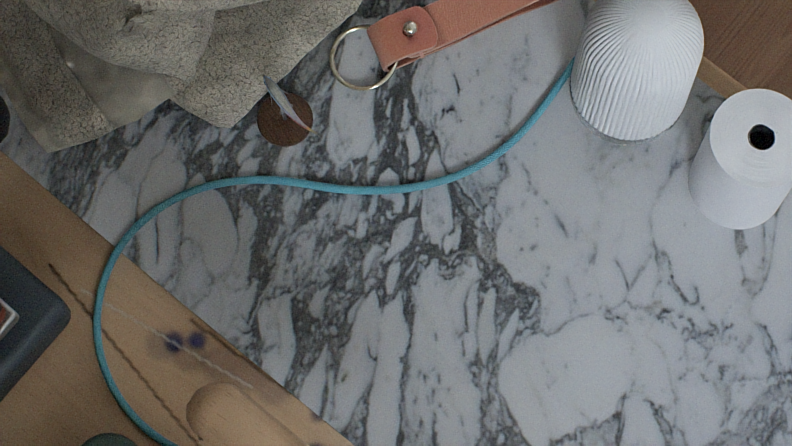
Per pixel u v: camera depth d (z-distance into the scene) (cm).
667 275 70.0
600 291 69.8
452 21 72.7
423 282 70.1
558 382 68.8
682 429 68.1
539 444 68.1
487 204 71.0
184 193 70.9
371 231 70.7
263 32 71.7
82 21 66.9
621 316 69.5
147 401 69.0
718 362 68.9
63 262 70.7
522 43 73.0
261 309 69.8
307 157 71.7
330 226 70.8
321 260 70.4
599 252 70.3
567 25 73.3
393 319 69.6
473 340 69.3
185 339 69.7
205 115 71.1
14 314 65.0
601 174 71.3
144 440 68.5
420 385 68.8
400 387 68.8
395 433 68.3
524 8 73.1
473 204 71.0
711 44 152.7
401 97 72.4
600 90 66.5
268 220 70.9
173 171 71.6
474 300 69.8
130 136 72.1
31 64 72.4
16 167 71.9
